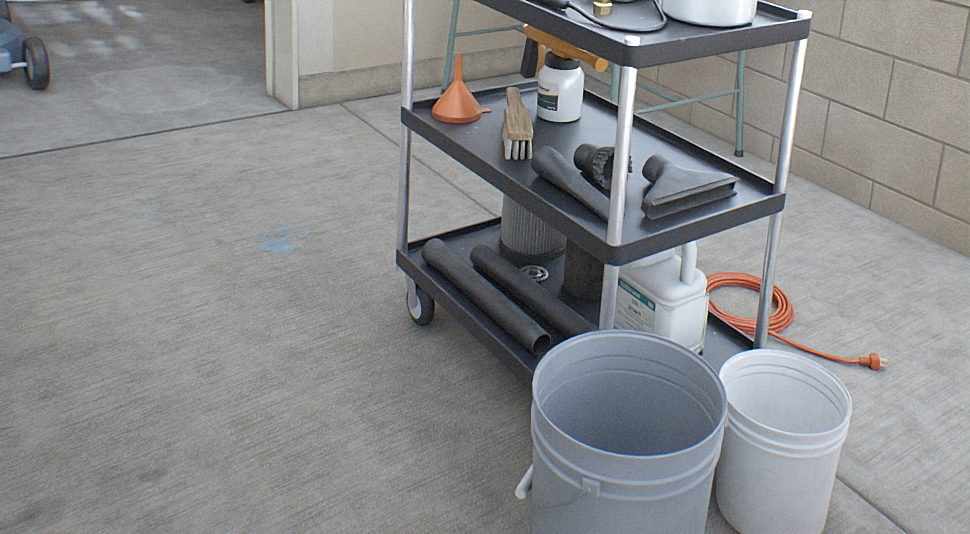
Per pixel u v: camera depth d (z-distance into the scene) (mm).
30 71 3473
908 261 2757
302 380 2059
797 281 2591
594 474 1394
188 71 3780
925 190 2906
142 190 2822
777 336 2310
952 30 2773
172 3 4649
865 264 2716
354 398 2013
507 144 1967
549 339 1939
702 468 1430
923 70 2859
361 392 2032
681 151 2076
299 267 2473
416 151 3203
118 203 2742
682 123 3643
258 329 2218
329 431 1920
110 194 2789
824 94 3150
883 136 2994
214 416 1947
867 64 3007
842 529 1789
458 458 1870
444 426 1950
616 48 1531
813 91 3185
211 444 1876
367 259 2528
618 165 1568
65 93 3483
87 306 2276
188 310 2275
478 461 1866
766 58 3323
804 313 2445
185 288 2360
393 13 3626
